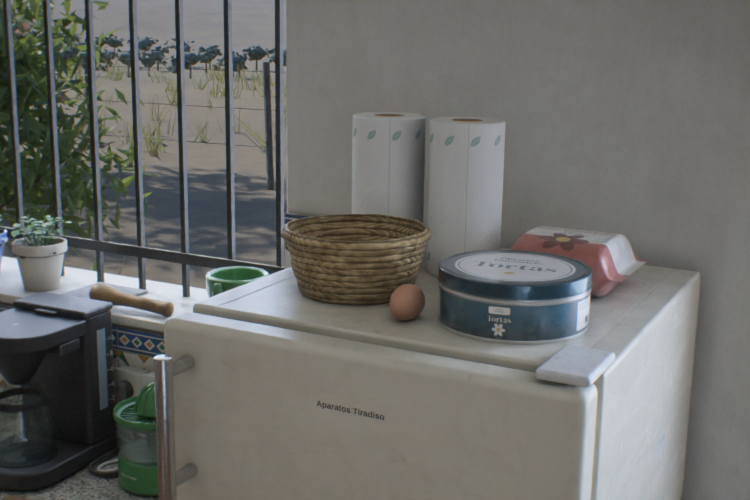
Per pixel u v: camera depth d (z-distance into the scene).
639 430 1.313
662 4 1.575
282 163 2.157
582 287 1.235
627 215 1.660
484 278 1.230
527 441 1.106
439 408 1.149
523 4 1.675
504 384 1.109
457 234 1.495
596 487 1.151
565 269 1.280
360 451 1.209
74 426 2.126
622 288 1.474
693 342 1.590
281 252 2.193
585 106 1.659
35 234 2.373
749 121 1.548
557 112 1.682
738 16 1.528
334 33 1.845
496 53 1.712
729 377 1.633
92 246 2.432
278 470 1.271
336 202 1.908
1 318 2.060
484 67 1.726
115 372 2.191
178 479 1.300
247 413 1.277
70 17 5.565
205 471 1.327
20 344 1.940
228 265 2.257
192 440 1.327
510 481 1.125
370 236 1.509
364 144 1.540
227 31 2.151
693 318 1.566
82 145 5.653
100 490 2.015
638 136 1.629
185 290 2.333
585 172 1.679
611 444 1.186
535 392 1.093
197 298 2.328
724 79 1.553
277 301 1.383
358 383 1.193
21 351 1.943
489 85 1.728
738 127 1.557
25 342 1.942
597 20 1.625
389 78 1.811
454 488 1.159
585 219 1.694
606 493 1.192
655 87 1.603
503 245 1.770
